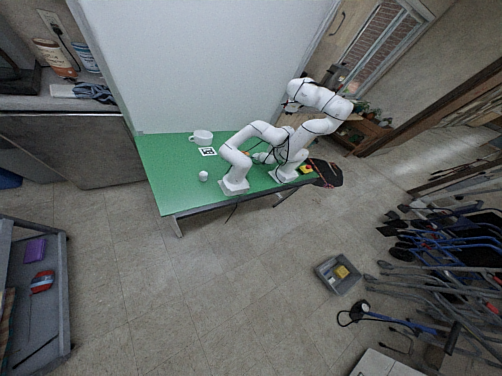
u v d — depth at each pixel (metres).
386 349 1.105
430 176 3.240
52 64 0.809
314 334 1.062
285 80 0.999
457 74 1.821
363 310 1.155
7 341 0.667
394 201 2.328
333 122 0.600
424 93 2.070
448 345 0.745
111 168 1.190
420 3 1.538
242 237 1.387
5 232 0.659
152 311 0.944
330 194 2.073
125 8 0.513
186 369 0.832
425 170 3.383
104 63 0.593
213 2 0.575
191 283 1.081
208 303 1.033
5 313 0.694
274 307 1.106
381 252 1.652
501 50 1.572
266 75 0.918
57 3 0.773
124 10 0.515
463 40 1.716
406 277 1.339
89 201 1.272
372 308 1.262
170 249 1.187
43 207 1.164
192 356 0.867
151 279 1.042
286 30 0.747
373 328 1.171
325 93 0.582
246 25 0.672
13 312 0.727
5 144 1.138
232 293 1.100
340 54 1.697
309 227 1.637
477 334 0.855
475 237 1.238
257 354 0.933
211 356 0.884
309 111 1.538
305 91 0.586
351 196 2.155
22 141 0.796
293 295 1.185
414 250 1.465
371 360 0.947
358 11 1.112
